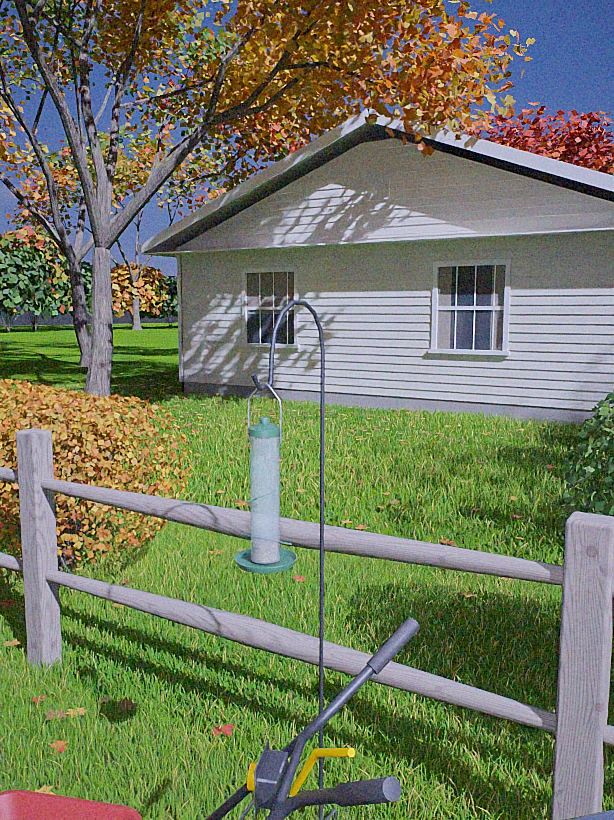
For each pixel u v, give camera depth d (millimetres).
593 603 1859
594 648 1871
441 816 2186
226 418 9892
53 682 3012
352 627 3550
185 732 2636
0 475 3163
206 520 2530
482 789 2302
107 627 3486
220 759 2463
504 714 2042
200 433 9077
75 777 2408
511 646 3263
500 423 9891
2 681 2952
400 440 8393
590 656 1879
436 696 2143
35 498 3015
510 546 4672
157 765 2404
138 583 4039
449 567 2086
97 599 3846
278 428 1689
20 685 2880
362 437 8696
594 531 1838
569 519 1874
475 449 7852
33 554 3061
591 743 1903
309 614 3610
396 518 5386
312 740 2530
